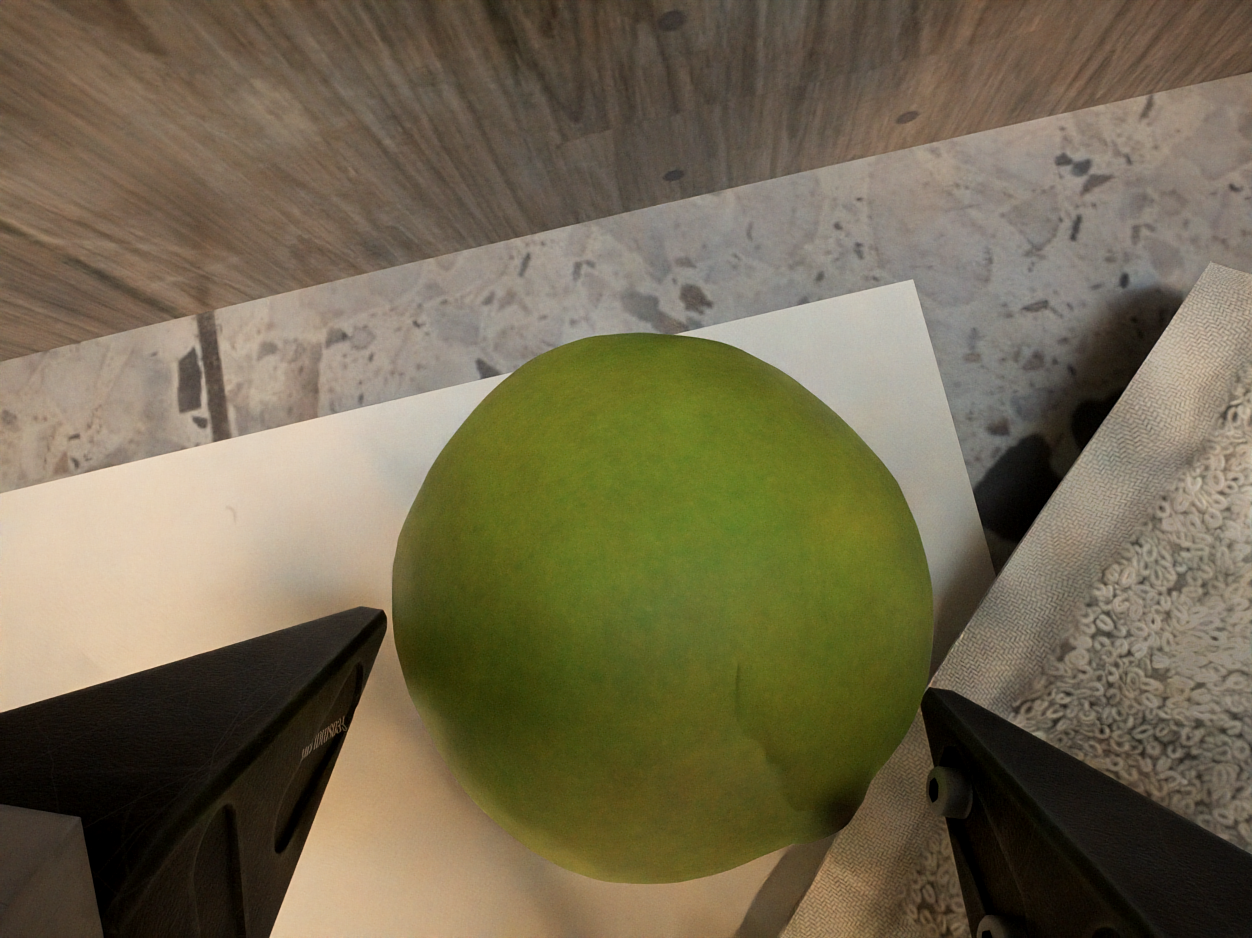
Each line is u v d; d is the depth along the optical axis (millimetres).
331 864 146
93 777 64
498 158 135
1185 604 117
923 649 93
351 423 158
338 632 102
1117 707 120
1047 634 125
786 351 150
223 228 139
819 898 132
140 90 103
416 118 120
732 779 84
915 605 91
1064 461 146
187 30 95
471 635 87
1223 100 152
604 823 85
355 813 147
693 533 81
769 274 157
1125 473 121
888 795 132
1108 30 131
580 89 121
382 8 98
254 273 157
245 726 75
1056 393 148
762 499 84
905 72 132
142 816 60
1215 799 112
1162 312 148
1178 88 153
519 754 84
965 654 130
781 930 135
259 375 166
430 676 91
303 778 88
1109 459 122
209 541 158
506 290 163
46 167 114
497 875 143
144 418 168
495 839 144
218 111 110
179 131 113
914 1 115
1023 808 83
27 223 126
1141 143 153
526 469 90
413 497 154
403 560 101
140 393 168
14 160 111
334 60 105
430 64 109
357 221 146
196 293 161
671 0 106
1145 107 154
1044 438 147
